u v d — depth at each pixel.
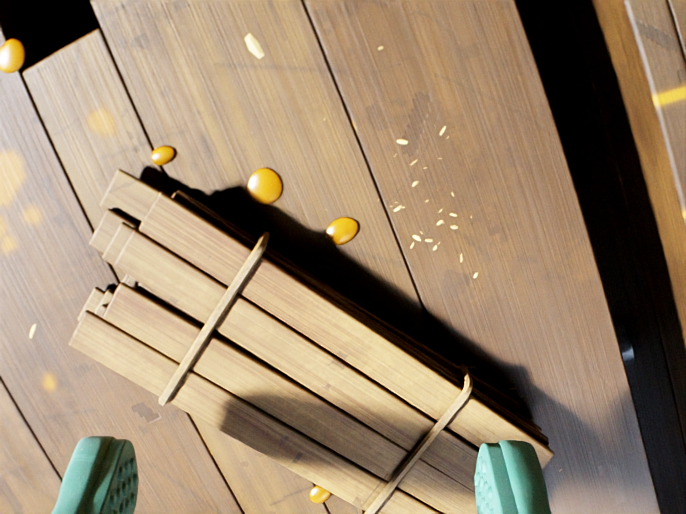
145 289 0.176
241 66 0.166
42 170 0.171
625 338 0.316
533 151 0.182
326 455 0.200
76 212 0.177
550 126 0.179
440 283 0.196
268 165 0.178
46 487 0.213
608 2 0.176
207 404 0.190
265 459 0.215
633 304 0.286
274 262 0.179
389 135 0.177
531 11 0.253
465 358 0.207
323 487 0.204
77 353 0.195
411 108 0.175
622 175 0.233
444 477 0.206
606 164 0.246
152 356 0.182
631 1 0.165
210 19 0.159
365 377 0.191
